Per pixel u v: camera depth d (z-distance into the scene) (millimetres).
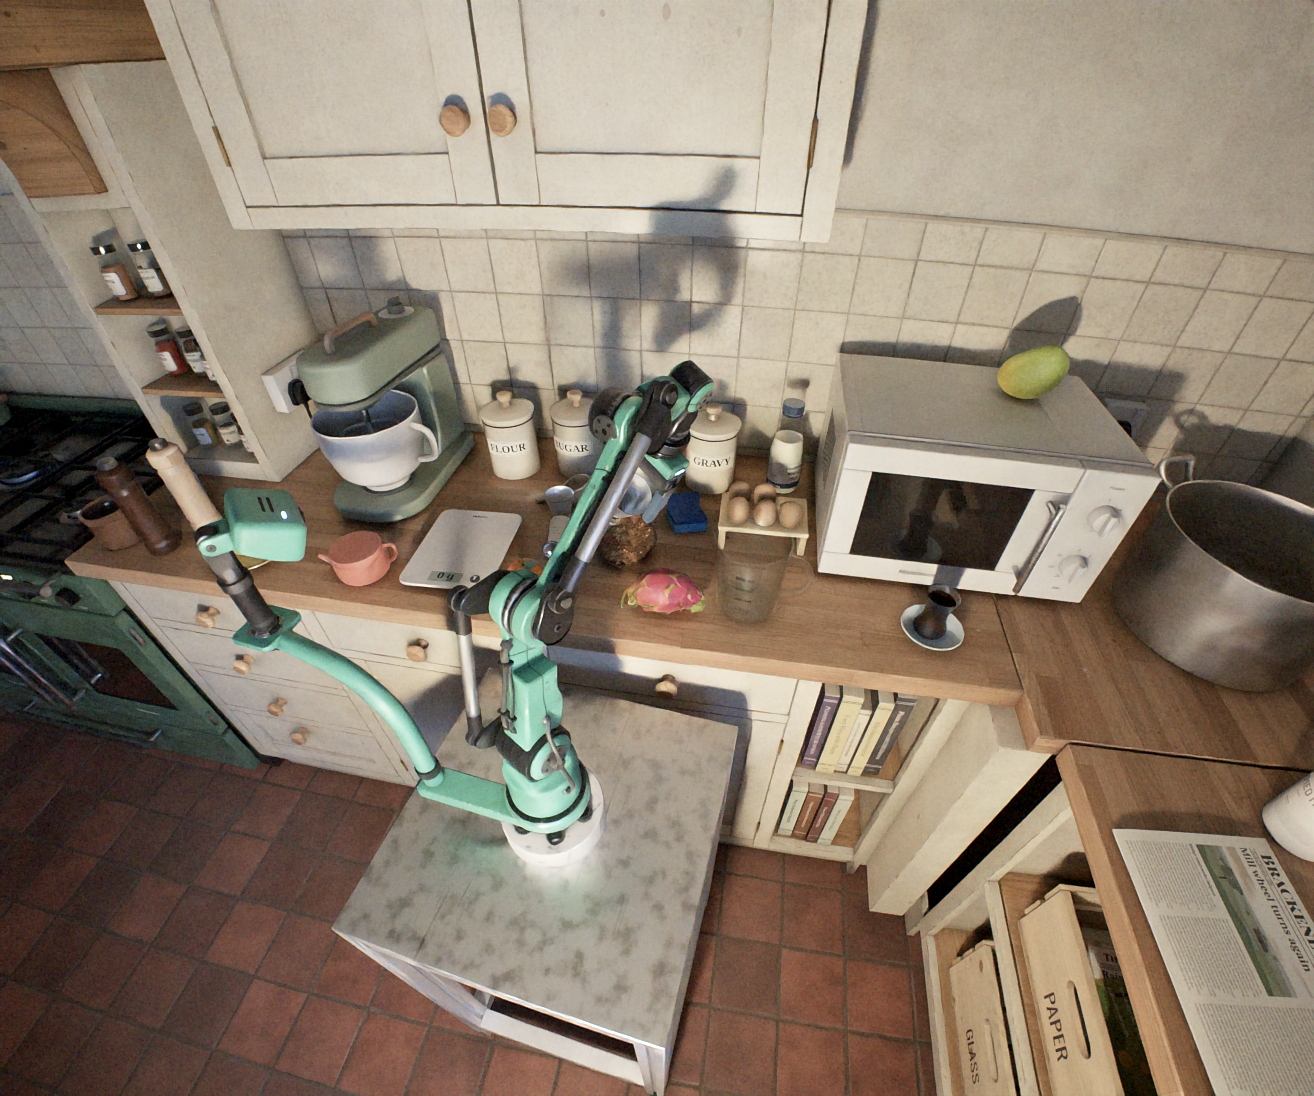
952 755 991
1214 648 823
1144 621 906
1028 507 859
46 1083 1146
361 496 1143
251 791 1679
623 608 972
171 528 1075
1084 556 899
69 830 1568
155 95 853
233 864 1520
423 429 1064
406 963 829
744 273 1070
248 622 647
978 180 912
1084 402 955
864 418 895
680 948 697
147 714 1500
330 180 781
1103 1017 740
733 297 1103
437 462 1236
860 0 573
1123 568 985
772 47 613
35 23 680
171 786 1681
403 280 1182
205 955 1355
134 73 816
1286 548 921
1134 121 819
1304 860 656
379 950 724
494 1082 1197
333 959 1362
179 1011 1265
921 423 886
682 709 1093
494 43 649
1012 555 922
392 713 648
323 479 1256
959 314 1051
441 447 1256
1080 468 803
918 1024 1276
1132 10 737
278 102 728
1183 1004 549
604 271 1109
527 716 604
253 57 695
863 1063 1224
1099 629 940
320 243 1153
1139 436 1139
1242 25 722
